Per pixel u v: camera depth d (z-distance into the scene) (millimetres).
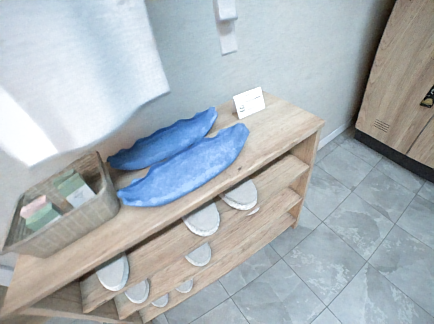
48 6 176
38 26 176
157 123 612
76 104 232
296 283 798
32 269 340
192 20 484
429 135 871
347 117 1398
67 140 258
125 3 246
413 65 800
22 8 166
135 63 302
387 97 967
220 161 481
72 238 365
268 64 716
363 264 784
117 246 360
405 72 837
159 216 399
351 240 877
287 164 686
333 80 1020
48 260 350
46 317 808
